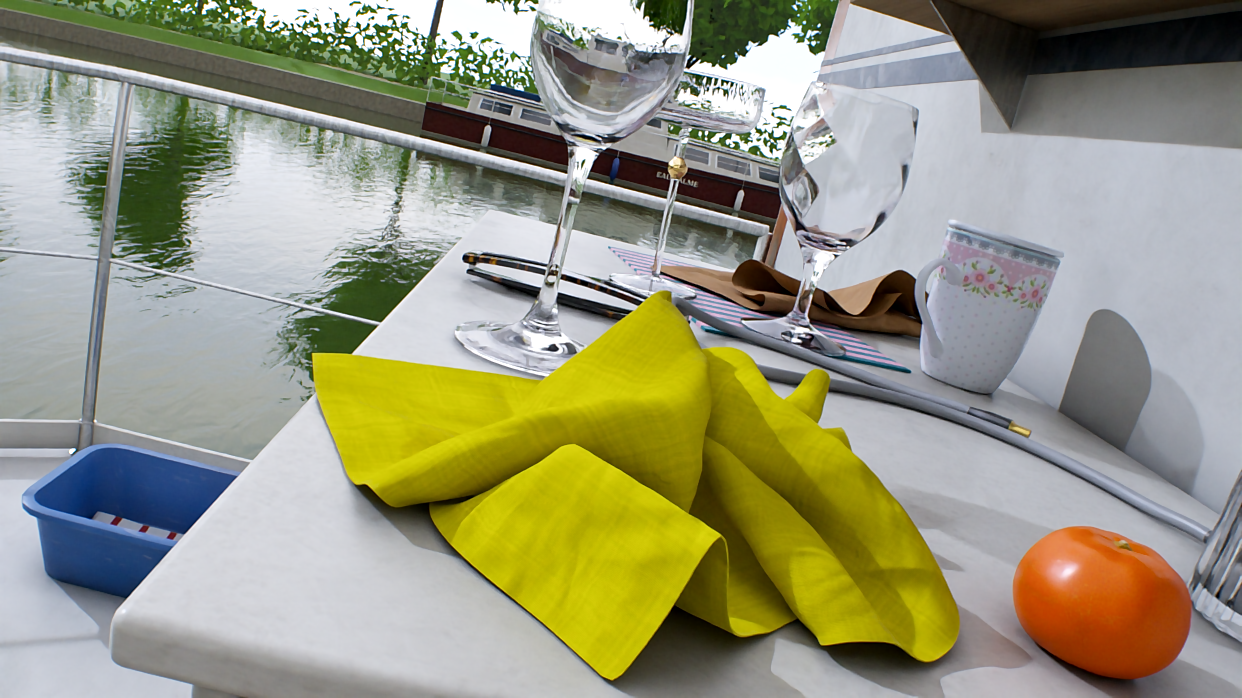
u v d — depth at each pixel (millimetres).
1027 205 785
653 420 248
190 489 1529
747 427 285
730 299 750
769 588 255
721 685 203
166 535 1489
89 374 1663
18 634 1171
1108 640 236
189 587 186
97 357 1661
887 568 255
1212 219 542
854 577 262
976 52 822
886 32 1288
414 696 177
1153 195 608
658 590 197
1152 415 562
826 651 230
